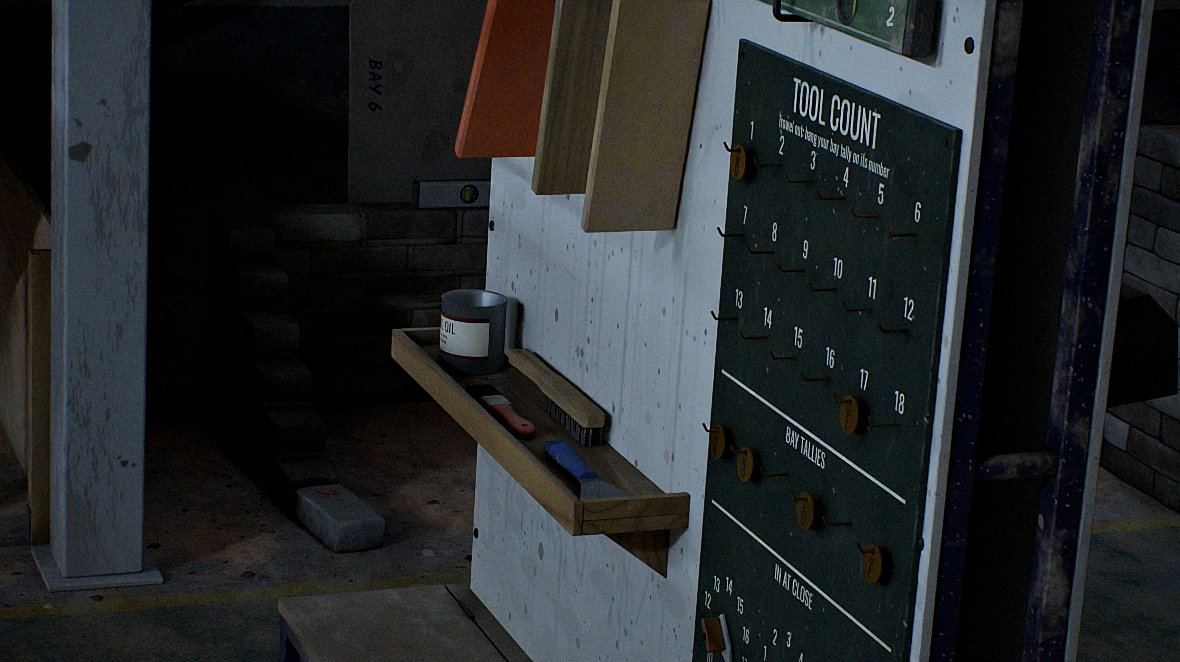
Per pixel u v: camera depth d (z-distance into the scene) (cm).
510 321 349.1
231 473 536.9
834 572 256.9
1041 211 249.8
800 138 260.1
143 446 469.7
